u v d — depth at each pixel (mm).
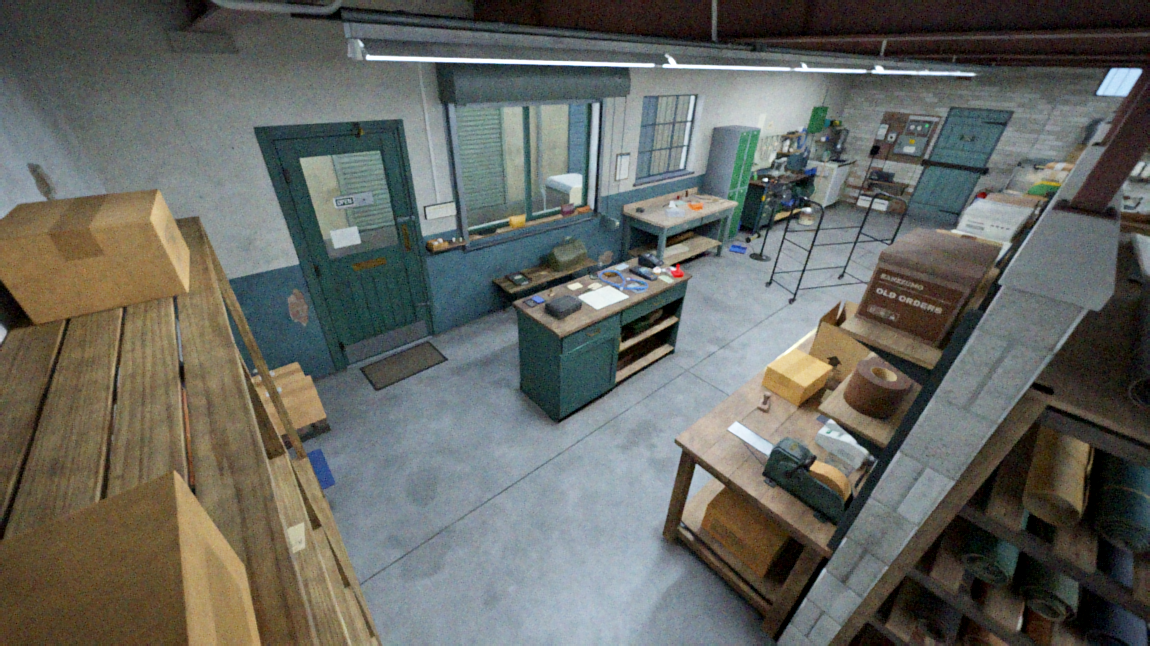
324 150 3192
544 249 5066
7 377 873
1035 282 932
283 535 600
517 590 2365
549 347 3157
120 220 1068
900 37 1506
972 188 7910
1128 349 1175
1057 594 1221
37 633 327
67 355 941
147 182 2646
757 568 2291
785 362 2556
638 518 2758
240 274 3167
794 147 7956
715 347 4461
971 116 7631
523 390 3769
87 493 649
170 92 2553
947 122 7895
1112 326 1282
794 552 2419
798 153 8475
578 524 2712
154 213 1146
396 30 1103
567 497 2878
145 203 1192
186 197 2794
